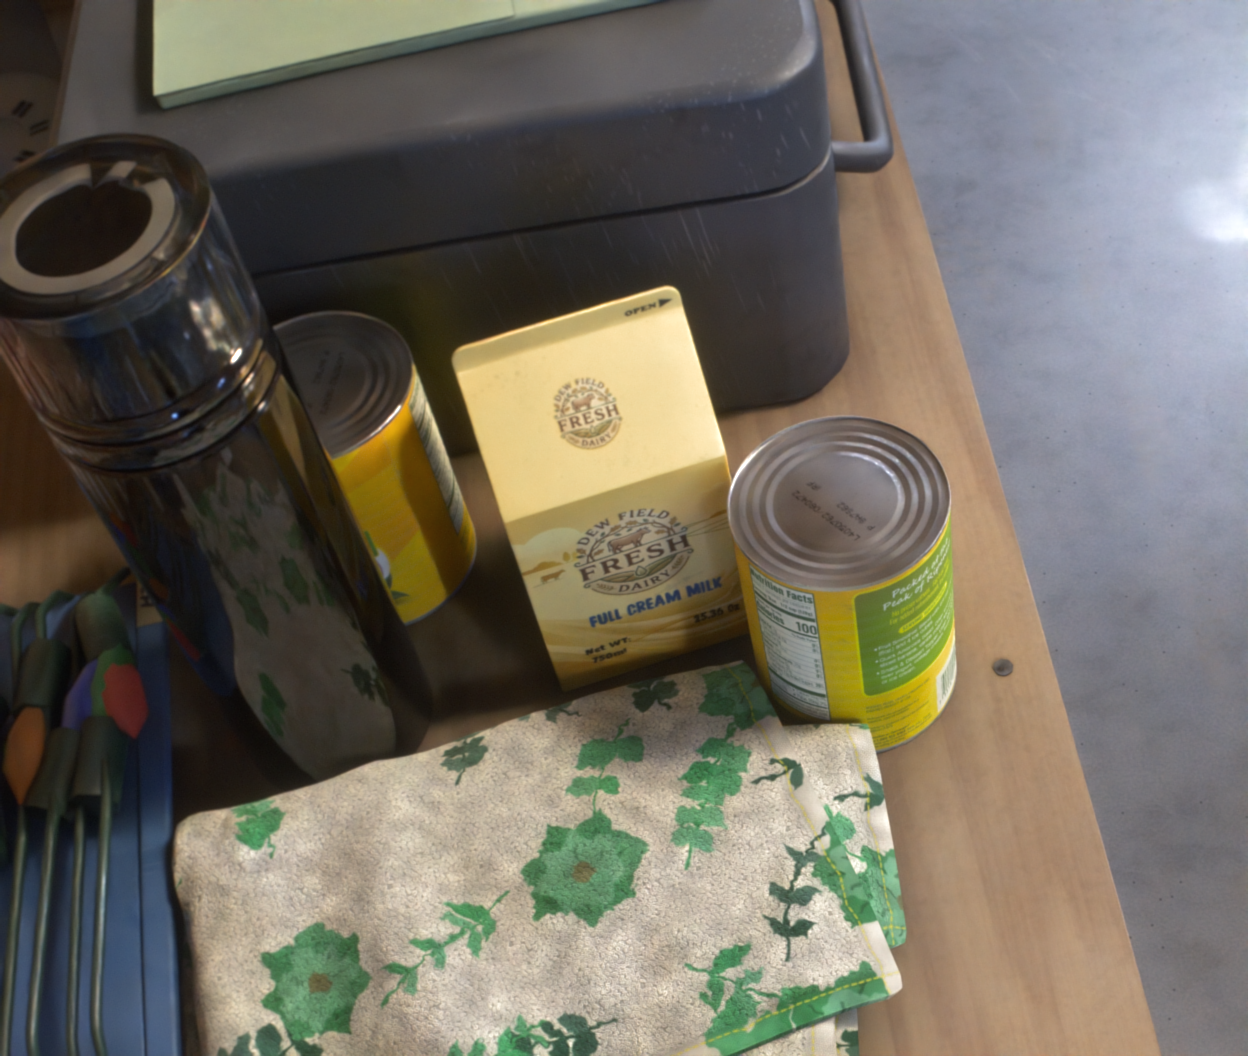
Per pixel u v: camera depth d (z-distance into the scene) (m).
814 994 0.613
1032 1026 0.636
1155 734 1.737
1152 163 2.121
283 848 0.632
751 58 0.638
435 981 0.603
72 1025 0.589
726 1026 0.608
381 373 0.655
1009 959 0.649
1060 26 2.250
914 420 0.770
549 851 0.637
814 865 0.635
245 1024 0.598
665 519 0.644
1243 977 1.615
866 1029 0.637
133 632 0.688
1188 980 1.615
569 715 0.672
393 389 0.651
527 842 0.638
